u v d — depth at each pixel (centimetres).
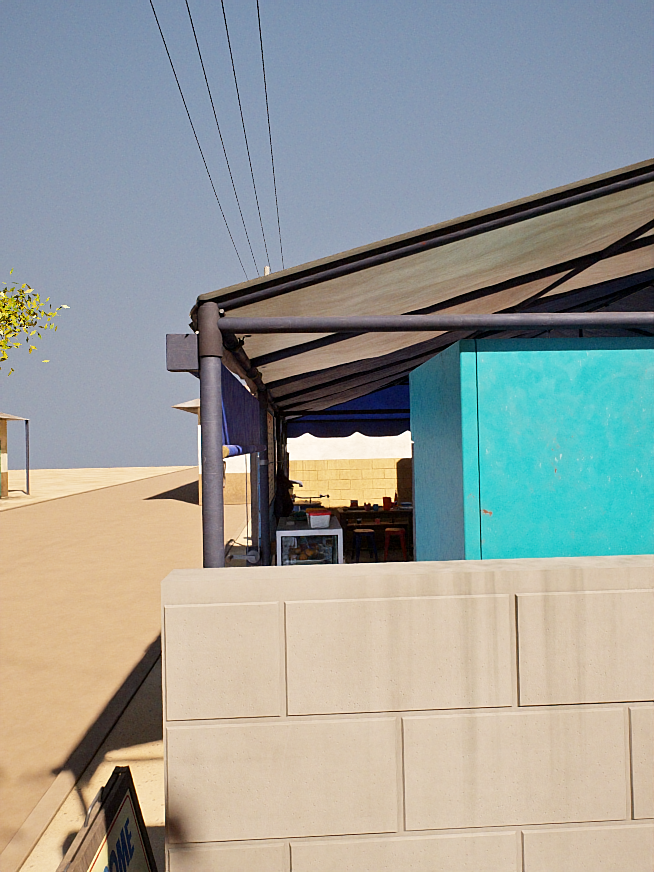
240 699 110.7
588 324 129.3
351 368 341.5
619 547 134.1
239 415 187.1
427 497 169.8
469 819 112.4
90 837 151.4
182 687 110.2
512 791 112.8
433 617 112.4
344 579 112.2
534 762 113.1
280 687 111.4
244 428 203.2
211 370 124.6
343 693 111.6
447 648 112.5
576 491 133.8
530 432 133.5
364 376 428.0
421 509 178.6
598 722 113.7
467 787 112.5
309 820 110.8
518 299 263.4
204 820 110.0
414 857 111.8
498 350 133.4
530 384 133.6
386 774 111.6
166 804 110.2
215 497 124.4
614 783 113.7
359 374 410.0
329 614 111.6
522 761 113.0
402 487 920.3
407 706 112.1
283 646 111.5
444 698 112.4
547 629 113.4
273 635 111.1
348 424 790.9
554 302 342.5
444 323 127.5
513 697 113.4
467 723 112.6
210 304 124.4
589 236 171.8
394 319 127.0
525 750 113.0
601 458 134.1
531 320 128.3
